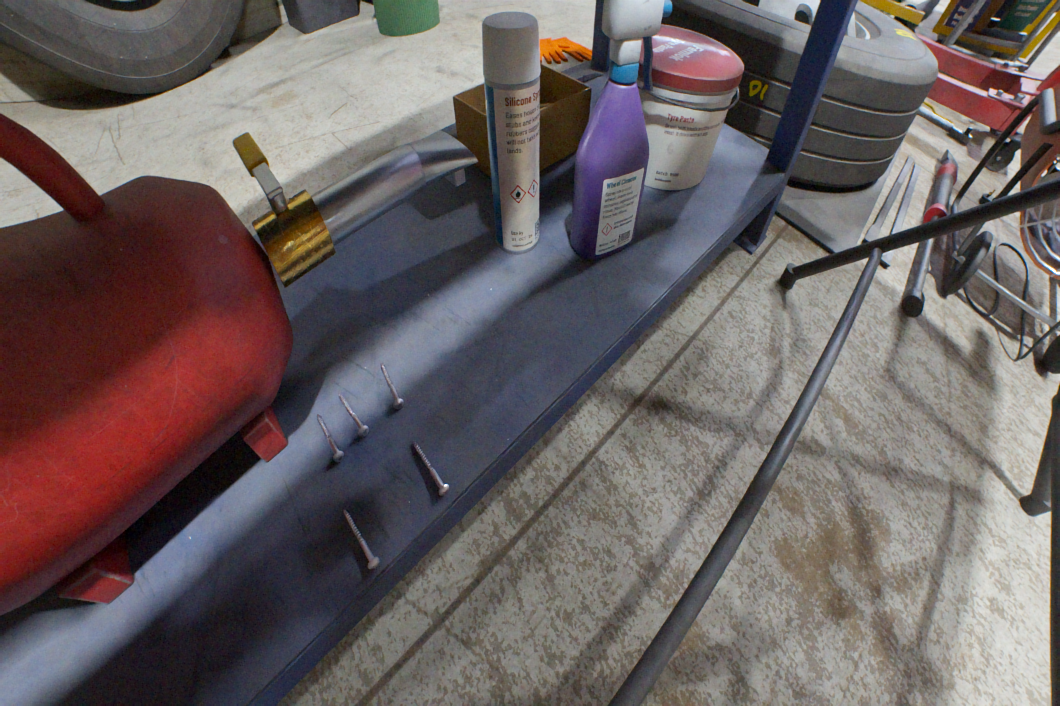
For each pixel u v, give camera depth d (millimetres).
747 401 637
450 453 398
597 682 439
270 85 1253
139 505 272
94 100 1268
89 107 1233
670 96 521
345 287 507
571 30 1509
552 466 571
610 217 501
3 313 190
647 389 641
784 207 909
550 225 580
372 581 335
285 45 1487
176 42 1231
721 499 554
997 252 943
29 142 190
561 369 453
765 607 482
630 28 357
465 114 599
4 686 268
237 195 893
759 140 891
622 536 525
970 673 430
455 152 425
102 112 1211
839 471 579
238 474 373
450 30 1487
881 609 476
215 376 272
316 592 326
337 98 1159
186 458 288
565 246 557
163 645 288
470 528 522
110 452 229
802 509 548
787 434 412
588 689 435
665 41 573
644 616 476
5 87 1192
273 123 1089
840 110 787
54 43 1057
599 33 843
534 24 361
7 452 194
